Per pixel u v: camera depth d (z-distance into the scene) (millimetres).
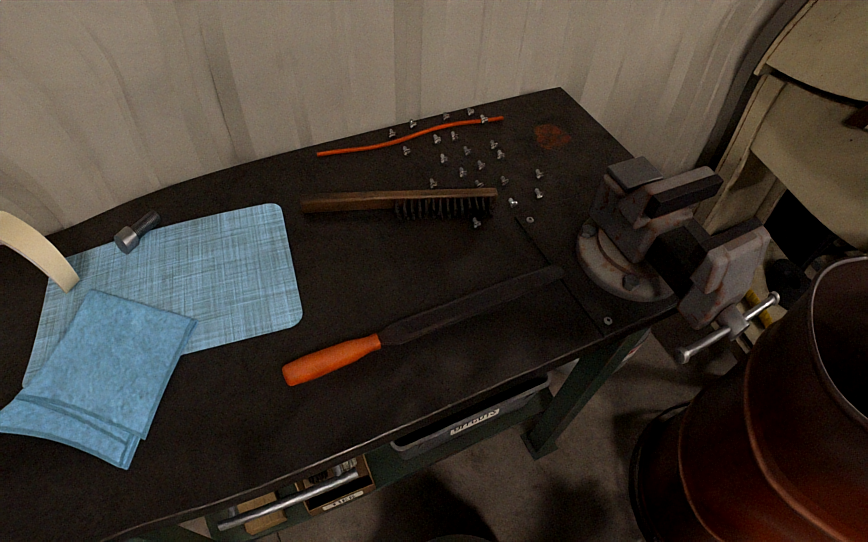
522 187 658
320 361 465
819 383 582
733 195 1395
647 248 515
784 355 682
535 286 544
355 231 597
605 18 752
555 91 802
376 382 480
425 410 465
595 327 530
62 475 400
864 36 792
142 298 523
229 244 574
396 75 688
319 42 594
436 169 672
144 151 596
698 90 1028
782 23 959
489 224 614
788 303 1387
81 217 608
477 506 1209
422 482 1238
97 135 531
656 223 490
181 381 470
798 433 620
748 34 928
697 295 460
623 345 770
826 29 818
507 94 805
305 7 546
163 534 613
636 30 800
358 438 446
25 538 375
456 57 703
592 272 552
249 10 514
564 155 702
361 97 688
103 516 381
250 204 616
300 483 986
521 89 813
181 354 486
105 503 388
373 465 1066
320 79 637
